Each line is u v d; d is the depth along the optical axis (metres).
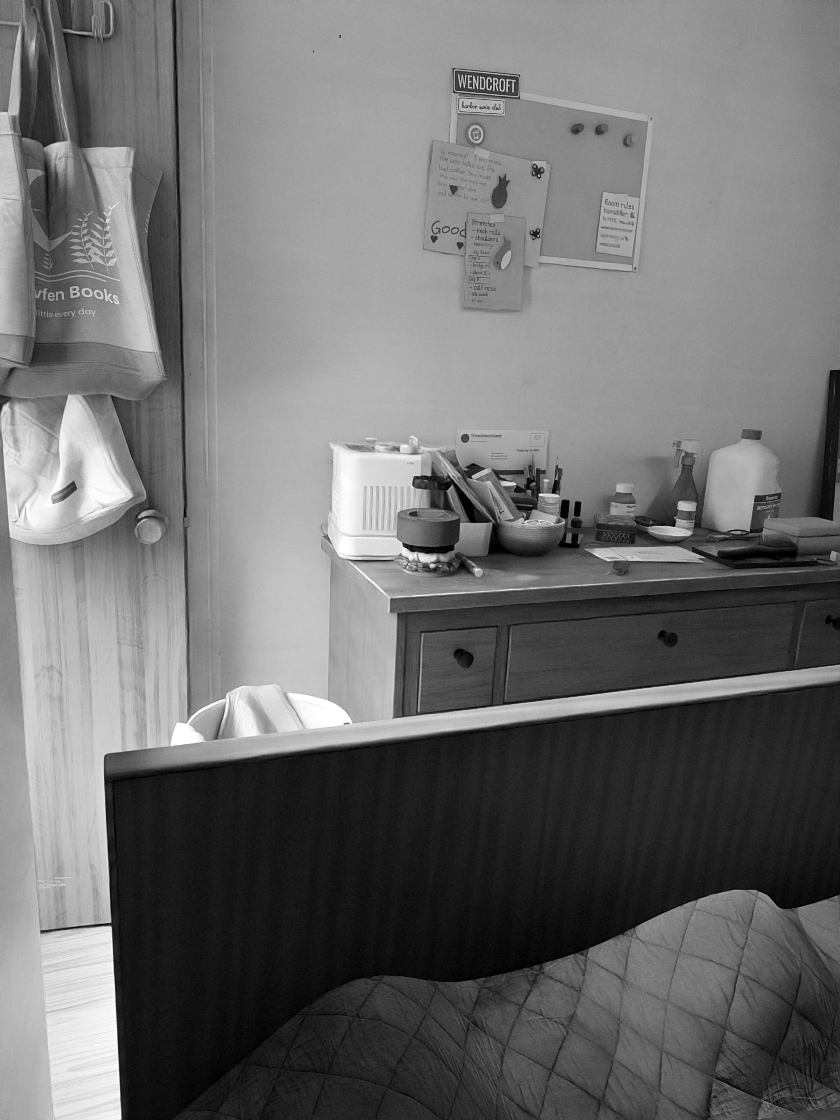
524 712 0.700
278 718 1.655
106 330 1.366
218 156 1.541
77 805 1.679
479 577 1.503
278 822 0.624
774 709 0.788
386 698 1.460
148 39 1.378
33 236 1.306
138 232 1.335
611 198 1.838
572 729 0.705
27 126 1.321
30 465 1.408
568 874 0.744
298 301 1.658
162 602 1.618
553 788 0.713
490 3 1.651
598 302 1.902
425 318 1.762
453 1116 0.506
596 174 1.814
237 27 1.501
